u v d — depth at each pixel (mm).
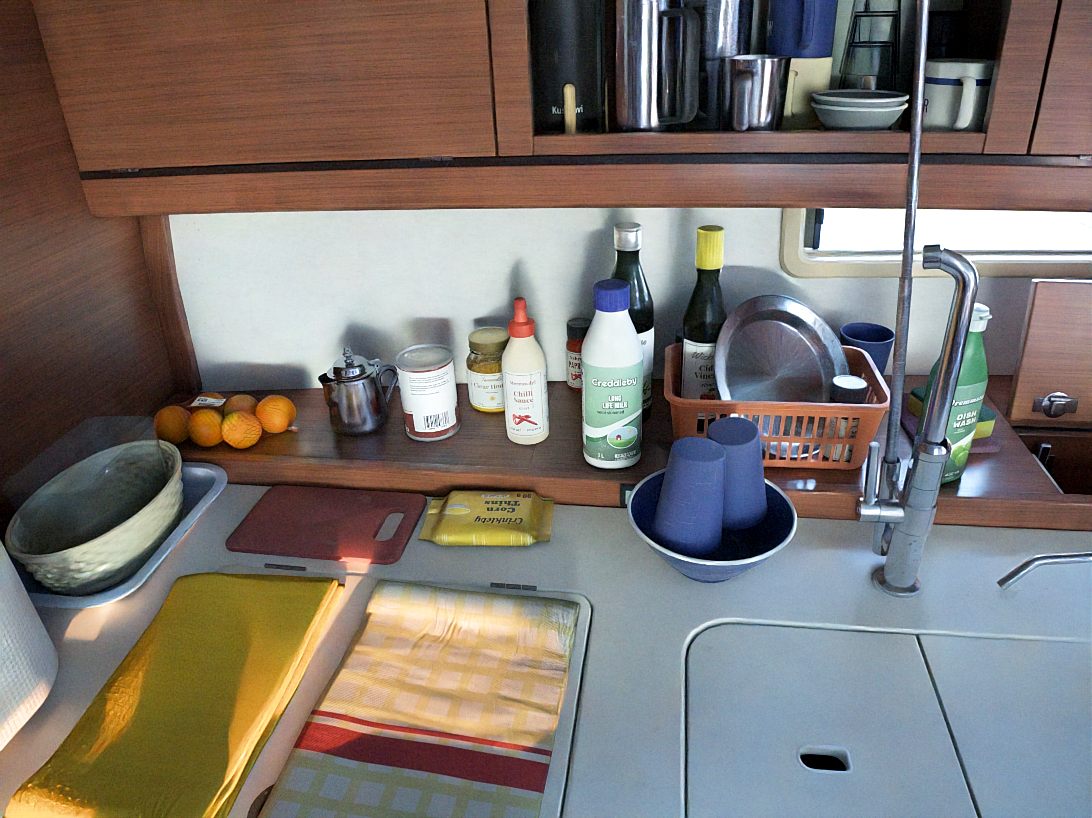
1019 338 1065
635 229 887
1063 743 574
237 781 575
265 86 844
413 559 822
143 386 1081
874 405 821
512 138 829
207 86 854
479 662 679
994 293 1041
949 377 628
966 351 773
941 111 784
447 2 771
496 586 775
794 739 597
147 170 918
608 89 836
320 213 1051
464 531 829
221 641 695
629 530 850
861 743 589
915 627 695
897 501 704
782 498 778
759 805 548
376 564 817
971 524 827
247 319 1111
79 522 880
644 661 678
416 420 976
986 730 591
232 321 1113
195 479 944
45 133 879
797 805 546
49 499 844
